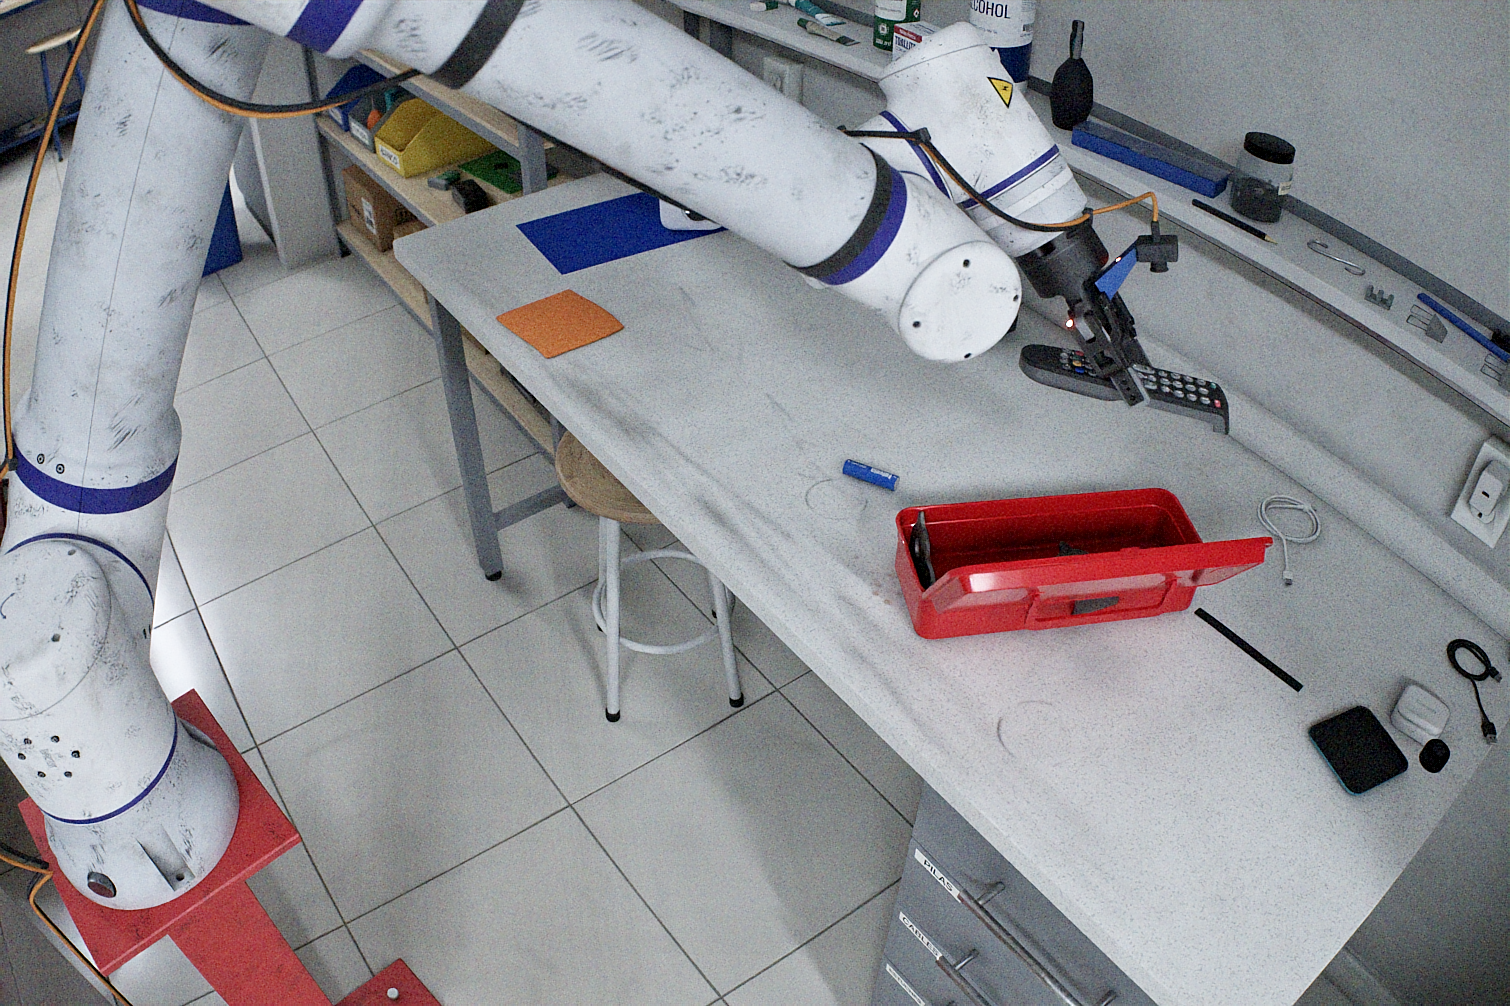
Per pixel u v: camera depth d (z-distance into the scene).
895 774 1.962
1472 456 1.095
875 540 1.227
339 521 2.463
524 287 1.639
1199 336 1.394
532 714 2.063
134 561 0.836
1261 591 1.165
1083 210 0.887
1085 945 0.958
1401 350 0.948
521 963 1.685
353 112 2.896
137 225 0.669
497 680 2.122
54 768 0.724
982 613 1.096
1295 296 1.233
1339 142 1.081
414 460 2.620
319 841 1.840
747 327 1.547
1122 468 1.322
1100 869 0.918
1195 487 1.297
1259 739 1.014
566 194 1.882
